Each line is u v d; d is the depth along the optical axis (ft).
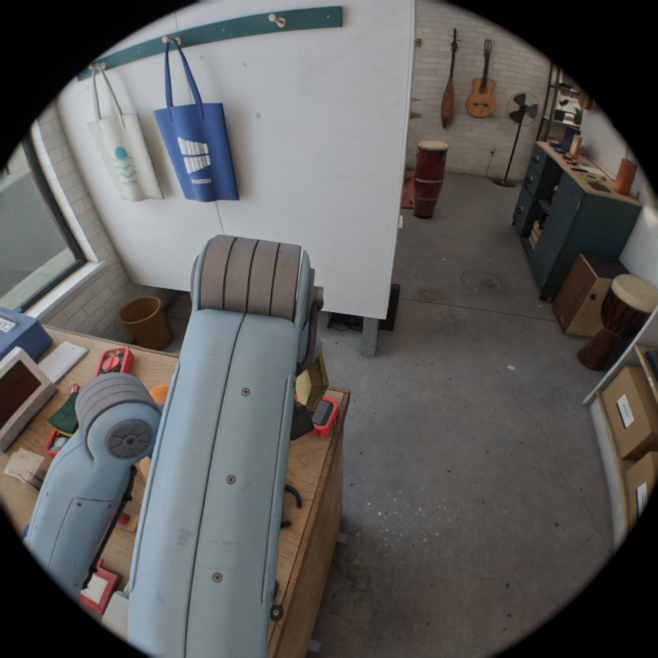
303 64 3.203
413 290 7.901
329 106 3.463
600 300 5.761
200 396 0.526
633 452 3.851
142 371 2.437
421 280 8.197
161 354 2.564
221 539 0.443
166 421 0.550
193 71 3.488
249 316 0.651
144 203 5.139
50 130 4.180
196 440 0.496
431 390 5.717
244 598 0.434
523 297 7.537
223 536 0.445
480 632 3.128
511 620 3.164
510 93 11.562
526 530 3.934
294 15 2.803
